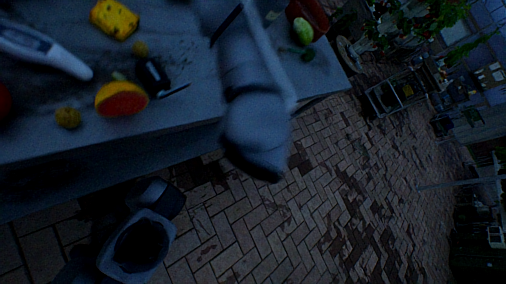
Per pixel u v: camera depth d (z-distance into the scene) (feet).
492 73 20.353
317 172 6.721
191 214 3.985
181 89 1.451
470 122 16.724
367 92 10.282
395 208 9.093
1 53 1.028
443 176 15.449
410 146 13.276
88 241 3.016
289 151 6.287
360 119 10.158
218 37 0.856
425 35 16.423
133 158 3.016
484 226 11.977
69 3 1.299
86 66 1.151
